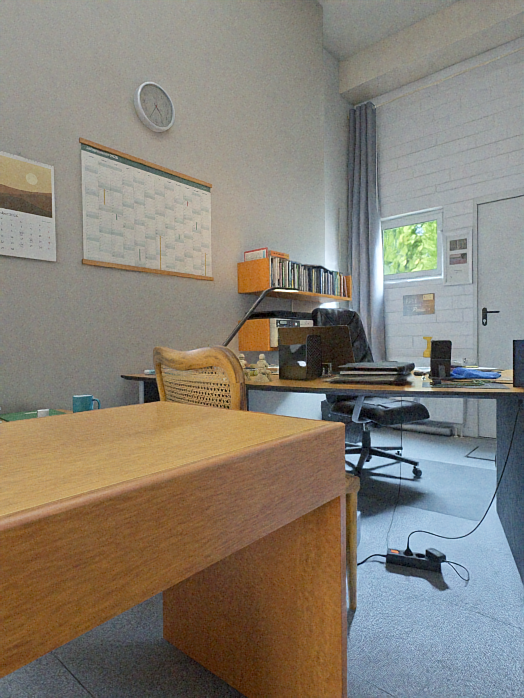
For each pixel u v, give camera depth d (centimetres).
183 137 264.3
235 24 297.5
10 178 191.6
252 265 290.2
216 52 284.4
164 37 253.6
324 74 432.6
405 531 205.4
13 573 42.8
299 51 352.6
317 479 84.4
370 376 165.9
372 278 446.5
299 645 98.9
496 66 383.5
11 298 192.8
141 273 242.6
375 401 305.0
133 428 88.6
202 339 276.3
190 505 60.0
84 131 217.6
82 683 115.7
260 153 317.3
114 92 229.9
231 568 112.6
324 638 94.5
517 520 168.8
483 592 155.0
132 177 237.8
